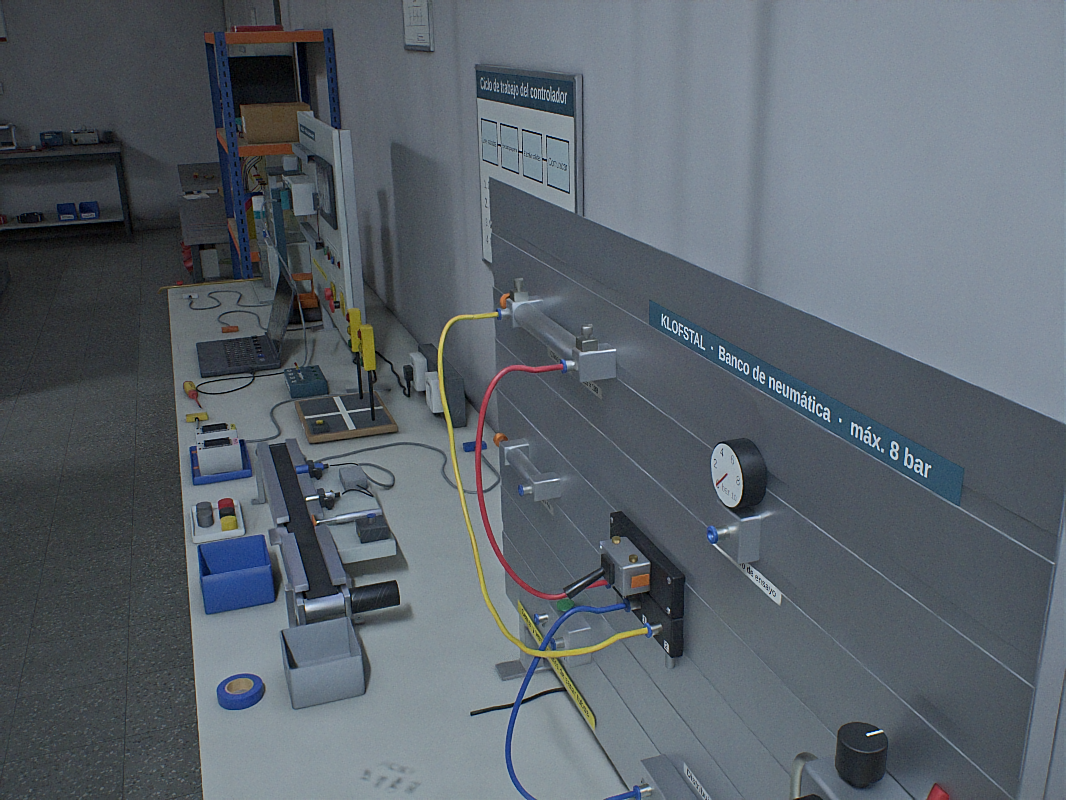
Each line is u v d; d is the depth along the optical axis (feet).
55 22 30.826
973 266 3.159
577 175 6.024
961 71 3.100
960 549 1.989
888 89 3.420
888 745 2.298
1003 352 3.089
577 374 3.486
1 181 31.663
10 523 13.590
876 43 3.447
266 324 11.886
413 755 4.815
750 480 2.629
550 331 3.760
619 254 3.349
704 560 3.054
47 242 31.844
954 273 3.241
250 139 13.885
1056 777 1.955
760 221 4.277
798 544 2.545
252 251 14.186
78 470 15.185
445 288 9.615
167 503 14.054
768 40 4.047
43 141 31.081
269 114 13.865
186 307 12.700
